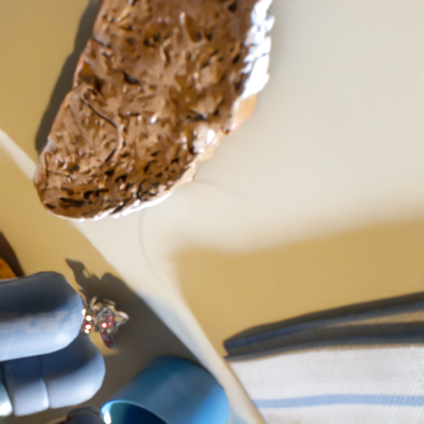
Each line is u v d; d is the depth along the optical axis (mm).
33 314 94
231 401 325
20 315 93
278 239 248
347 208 221
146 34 220
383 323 234
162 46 217
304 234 238
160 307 319
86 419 113
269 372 281
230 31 196
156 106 233
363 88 194
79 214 296
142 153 253
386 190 208
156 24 214
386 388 246
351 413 267
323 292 248
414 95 186
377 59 187
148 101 234
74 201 299
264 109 220
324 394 270
